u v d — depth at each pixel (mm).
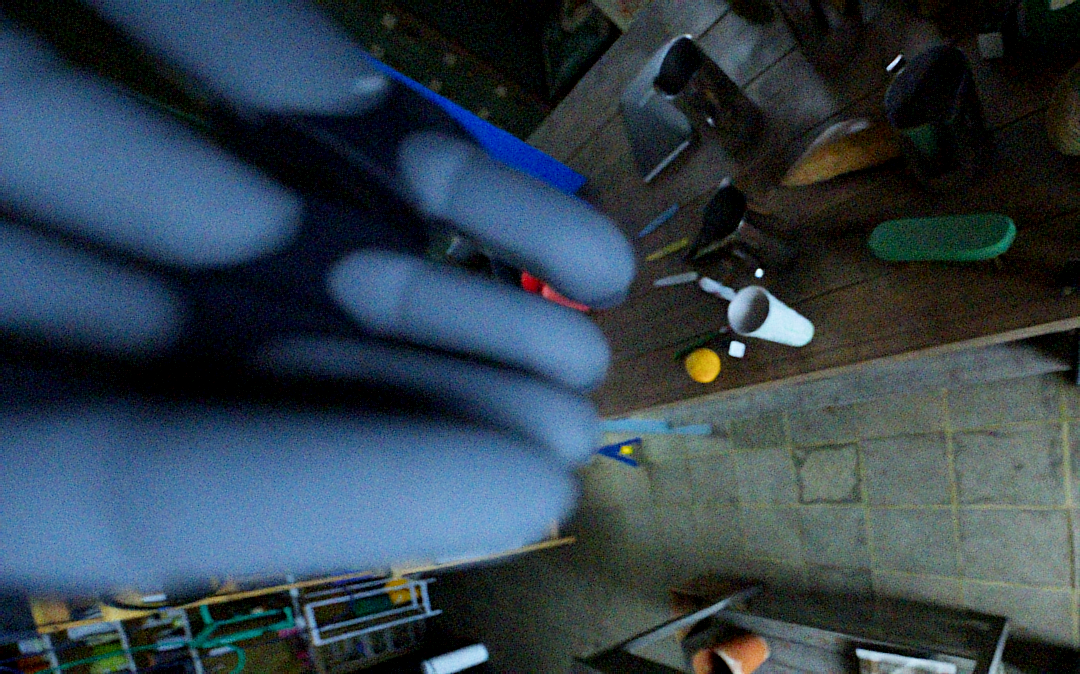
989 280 454
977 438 1257
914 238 441
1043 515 1191
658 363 777
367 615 4679
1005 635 1210
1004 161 429
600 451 2071
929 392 1313
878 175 501
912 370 1086
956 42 436
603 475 2430
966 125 375
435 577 4672
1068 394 1111
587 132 782
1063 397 1119
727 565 1963
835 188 533
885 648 1244
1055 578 1199
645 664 1147
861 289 536
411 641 4895
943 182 436
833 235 545
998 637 1158
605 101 742
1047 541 1196
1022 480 1207
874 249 468
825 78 517
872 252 476
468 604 4179
